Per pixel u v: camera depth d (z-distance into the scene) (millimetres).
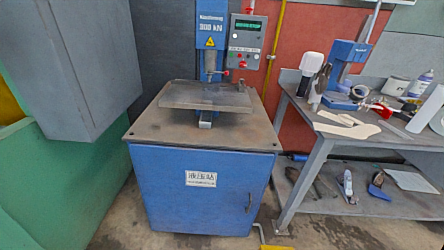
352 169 1458
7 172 589
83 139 700
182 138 700
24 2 452
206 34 667
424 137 738
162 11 1139
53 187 768
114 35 794
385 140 697
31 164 666
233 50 872
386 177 1405
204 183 789
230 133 753
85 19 617
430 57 1227
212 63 768
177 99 735
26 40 503
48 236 761
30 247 608
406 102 1045
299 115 1521
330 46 1214
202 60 904
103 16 709
